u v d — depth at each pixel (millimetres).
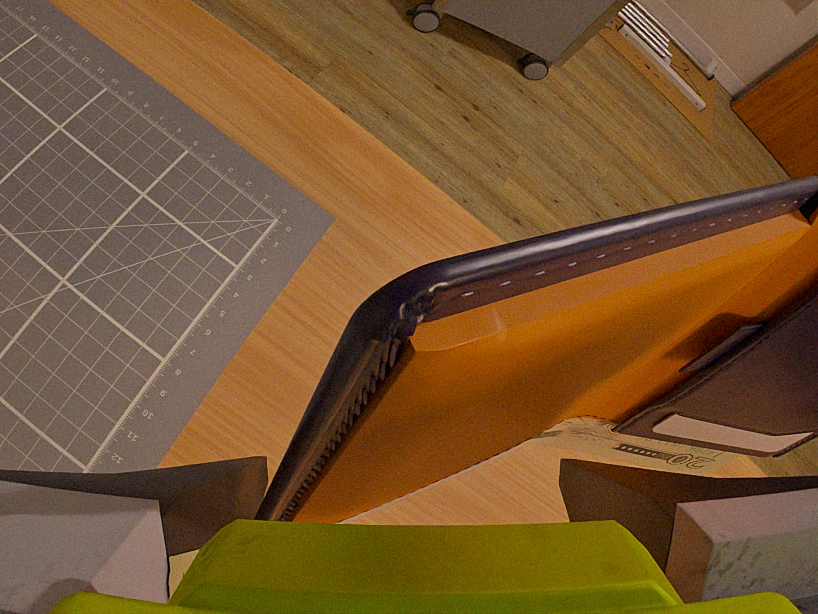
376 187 302
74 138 232
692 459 194
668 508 77
